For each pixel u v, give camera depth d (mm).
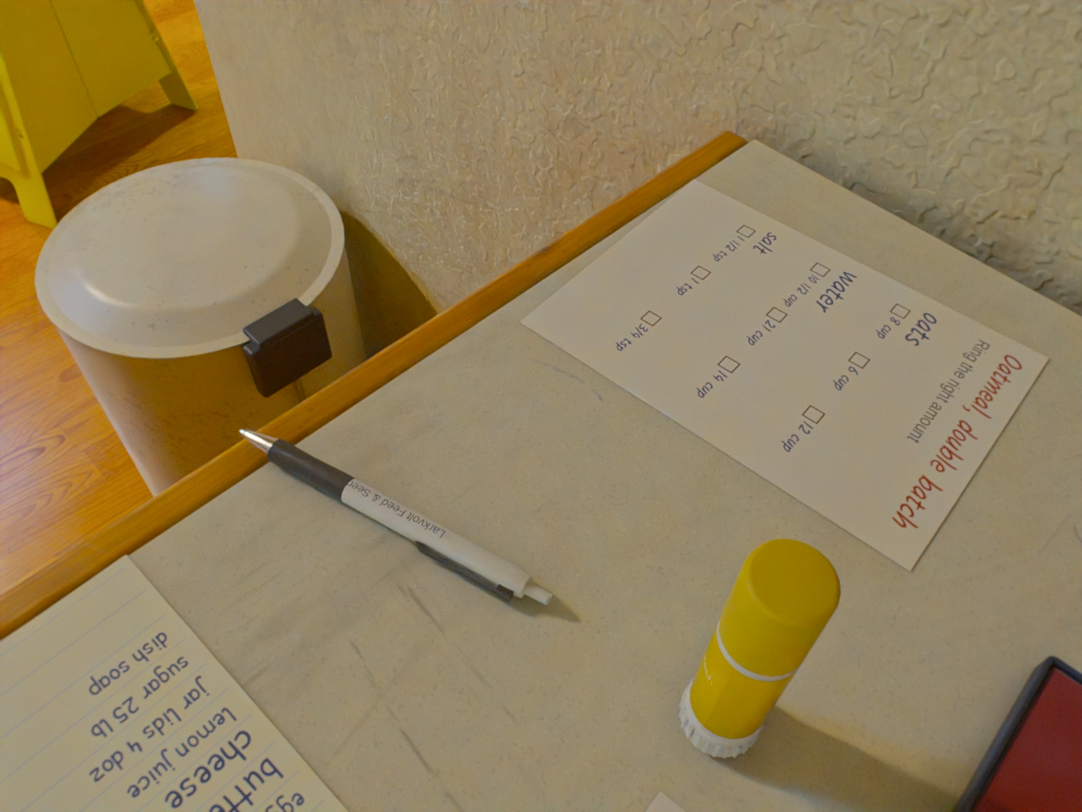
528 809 269
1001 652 306
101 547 321
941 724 289
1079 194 401
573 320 399
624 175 615
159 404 845
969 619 313
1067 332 404
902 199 467
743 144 489
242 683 291
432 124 755
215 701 287
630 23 536
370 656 298
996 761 277
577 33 573
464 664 298
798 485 346
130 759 275
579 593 315
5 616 304
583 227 440
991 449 360
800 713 290
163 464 936
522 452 353
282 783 272
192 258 832
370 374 376
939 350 393
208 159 969
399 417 362
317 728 283
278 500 336
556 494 341
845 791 275
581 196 662
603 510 337
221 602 309
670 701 292
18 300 1422
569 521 334
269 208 887
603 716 288
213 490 338
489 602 312
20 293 1432
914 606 316
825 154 487
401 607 310
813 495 343
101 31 1518
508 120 676
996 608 316
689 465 351
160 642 299
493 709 288
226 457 348
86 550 320
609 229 440
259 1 857
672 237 436
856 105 457
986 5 385
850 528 334
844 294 414
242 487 339
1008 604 317
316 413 362
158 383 820
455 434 358
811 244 436
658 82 546
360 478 343
